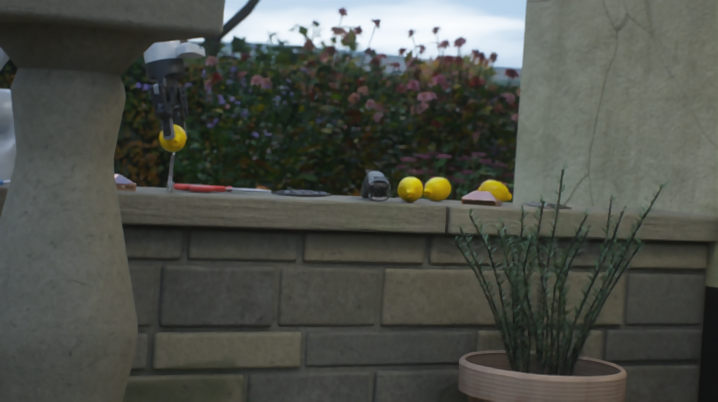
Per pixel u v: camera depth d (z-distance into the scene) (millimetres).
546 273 2775
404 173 7037
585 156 3718
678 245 3234
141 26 2026
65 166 2093
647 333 3212
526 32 3978
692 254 3253
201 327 2736
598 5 3692
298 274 2816
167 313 2694
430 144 7275
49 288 2064
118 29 2052
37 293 2062
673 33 3428
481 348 3016
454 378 2988
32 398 2068
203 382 2733
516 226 3004
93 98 2093
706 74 3319
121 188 2644
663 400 3246
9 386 2073
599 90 3675
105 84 2110
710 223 3240
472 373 2702
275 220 2753
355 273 2873
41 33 2041
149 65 2819
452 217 2932
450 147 7270
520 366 2925
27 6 1948
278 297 2805
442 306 2967
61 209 2083
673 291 3242
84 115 2091
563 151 3804
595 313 2753
